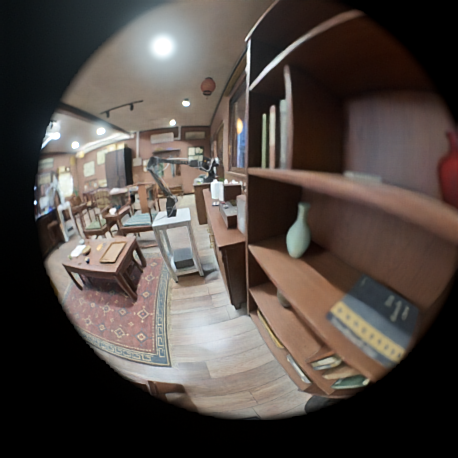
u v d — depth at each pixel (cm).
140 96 128.4
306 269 37.4
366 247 30.0
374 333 8.1
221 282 111.6
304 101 24.6
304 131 26.9
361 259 31.3
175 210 101.1
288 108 24.4
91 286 39.5
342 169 37.4
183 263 106.9
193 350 40.7
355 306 17.5
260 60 31.8
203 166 95.1
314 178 19.0
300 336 32.3
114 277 50.4
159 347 32.2
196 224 234.4
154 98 156.9
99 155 237.0
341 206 39.6
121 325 30.2
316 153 30.4
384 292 16.9
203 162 94.4
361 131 27.3
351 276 30.3
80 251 41.7
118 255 66.1
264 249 49.5
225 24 39.1
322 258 41.8
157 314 60.0
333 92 27.7
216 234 66.9
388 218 23.3
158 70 85.4
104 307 32.7
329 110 28.9
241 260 66.9
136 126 257.9
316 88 24.9
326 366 11.5
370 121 23.2
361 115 25.3
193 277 112.8
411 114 9.6
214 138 325.5
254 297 56.2
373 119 22.0
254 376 26.7
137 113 186.1
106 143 238.0
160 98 165.7
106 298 43.2
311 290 28.8
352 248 35.2
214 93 198.8
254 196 48.1
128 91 94.9
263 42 28.0
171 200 94.8
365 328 10.7
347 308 17.8
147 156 353.9
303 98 24.2
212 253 156.1
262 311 47.7
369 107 21.5
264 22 15.1
